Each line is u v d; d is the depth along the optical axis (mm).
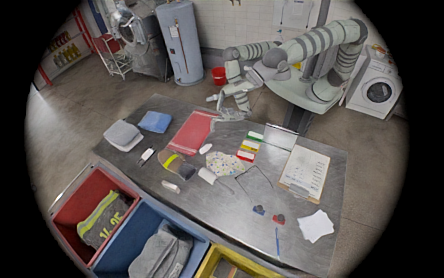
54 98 3496
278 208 795
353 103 2286
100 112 2889
